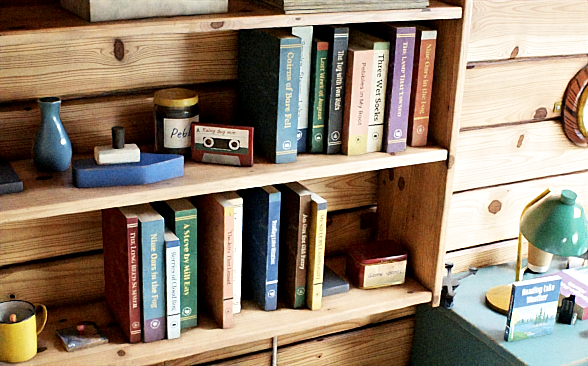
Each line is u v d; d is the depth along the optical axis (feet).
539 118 6.376
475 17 5.774
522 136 6.343
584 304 5.821
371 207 5.971
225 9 4.311
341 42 4.741
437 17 4.775
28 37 3.802
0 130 4.583
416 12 4.700
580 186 6.824
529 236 5.478
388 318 6.349
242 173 4.618
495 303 5.924
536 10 5.998
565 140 6.567
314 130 4.905
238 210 4.898
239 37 4.956
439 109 5.159
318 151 4.966
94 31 3.932
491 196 6.406
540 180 6.622
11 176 4.294
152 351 4.704
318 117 4.887
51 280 5.022
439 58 5.089
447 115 5.100
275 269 5.092
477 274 6.413
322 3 4.449
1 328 4.440
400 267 5.521
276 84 4.632
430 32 4.929
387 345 6.438
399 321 6.435
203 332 4.914
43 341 4.739
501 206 6.490
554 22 6.112
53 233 4.927
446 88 5.072
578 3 6.157
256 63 4.809
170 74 4.925
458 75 4.967
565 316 5.760
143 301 4.684
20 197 4.187
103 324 4.942
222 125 4.659
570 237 5.375
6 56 4.466
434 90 5.176
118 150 4.358
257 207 5.061
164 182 4.451
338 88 4.834
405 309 6.396
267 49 4.668
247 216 5.205
